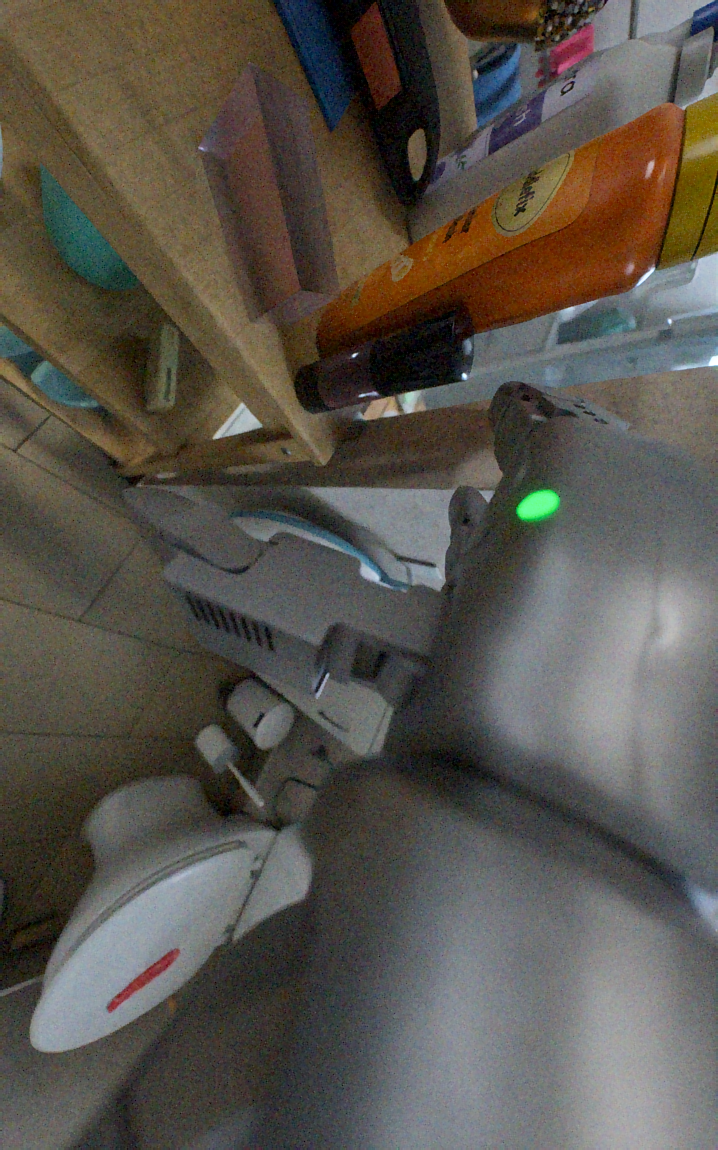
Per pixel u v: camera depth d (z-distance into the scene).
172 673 0.917
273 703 1.012
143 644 0.834
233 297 0.158
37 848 0.702
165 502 0.070
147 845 0.664
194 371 0.413
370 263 0.235
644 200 0.092
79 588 0.695
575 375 1.352
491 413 0.130
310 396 0.196
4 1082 0.477
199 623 0.059
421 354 0.139
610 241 0.102
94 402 0.524
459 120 0.297
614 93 0.160
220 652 0.066
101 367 0.333
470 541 0.079
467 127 0.312
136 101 0.109
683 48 0.149
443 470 0.210
